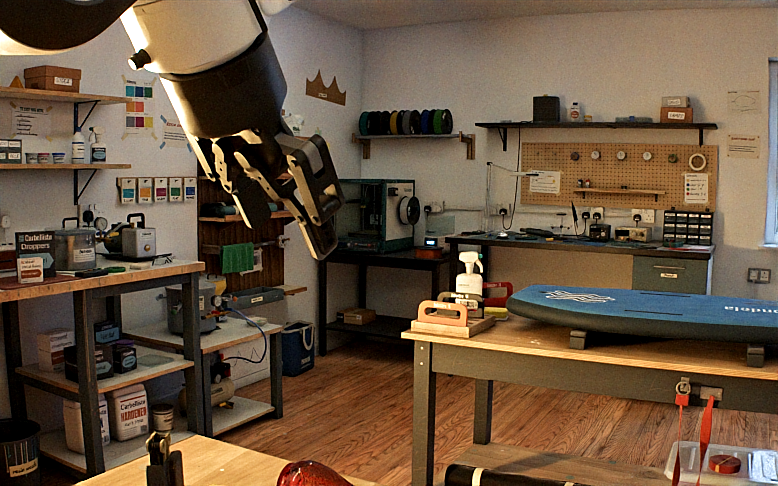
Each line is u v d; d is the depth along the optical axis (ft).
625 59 14.432
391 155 17.272
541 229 15.631
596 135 14.877
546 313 6.766
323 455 10.371
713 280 13.917
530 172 14.240
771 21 12.905
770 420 11.496
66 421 8.938
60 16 0.963
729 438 10.771
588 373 6.412
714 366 5.777
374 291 17.789
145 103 11.385
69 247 8.670
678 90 13.961
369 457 10.338
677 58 13.907
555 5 14.221
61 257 8.661
